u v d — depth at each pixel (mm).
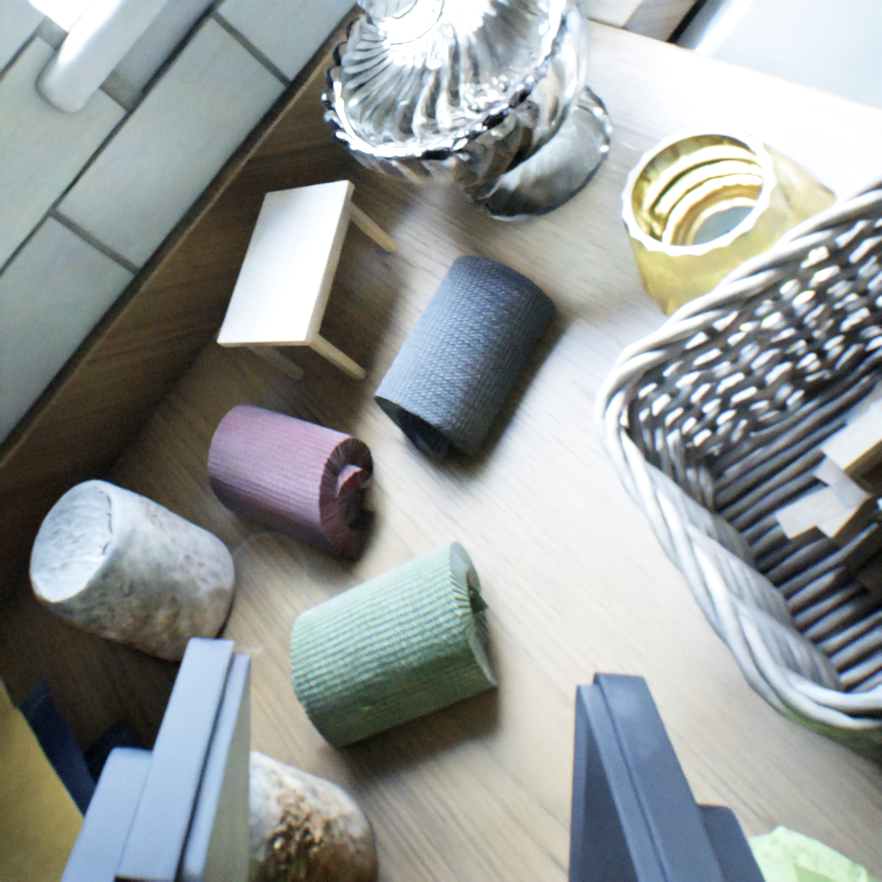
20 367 671
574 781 124
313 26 698
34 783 528
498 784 452
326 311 671
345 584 553
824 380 450
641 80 615
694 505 411
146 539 557
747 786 397
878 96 739
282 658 552
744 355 433
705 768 408
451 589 467
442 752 474
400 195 687
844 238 416
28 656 666
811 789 385
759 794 393
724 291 413
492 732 465
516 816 441
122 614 549
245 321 617
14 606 699
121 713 597
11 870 510
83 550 551
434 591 472
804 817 381
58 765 547
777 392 444
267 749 528
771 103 553
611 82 629
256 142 695
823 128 527
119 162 661
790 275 412
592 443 511
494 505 525
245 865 127
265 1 675
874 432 389
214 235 698
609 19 658
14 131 622
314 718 489
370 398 610
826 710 320
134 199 674
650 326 526
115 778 115
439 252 639
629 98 613
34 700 585
